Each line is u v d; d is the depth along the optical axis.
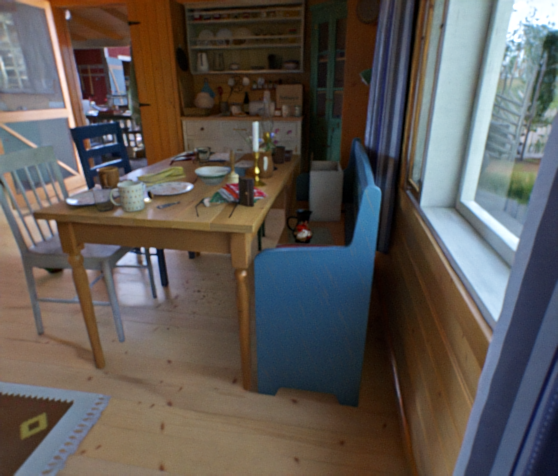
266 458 1.161
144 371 1.529
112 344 1.693
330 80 3.305
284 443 1.211
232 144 3.619
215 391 1.425
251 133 3.544
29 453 1.187
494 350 0.362
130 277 2.305
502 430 0.364
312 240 1.713
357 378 1.297
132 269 2.408
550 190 0.288
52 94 4.188
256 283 1.230
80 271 1.371
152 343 1.699
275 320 1.271
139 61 3.524
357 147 1.888
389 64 1.476
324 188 1.891
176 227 1.150
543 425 0.230
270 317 1.270
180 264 2.474
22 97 3.624
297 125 3.436
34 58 3.739
